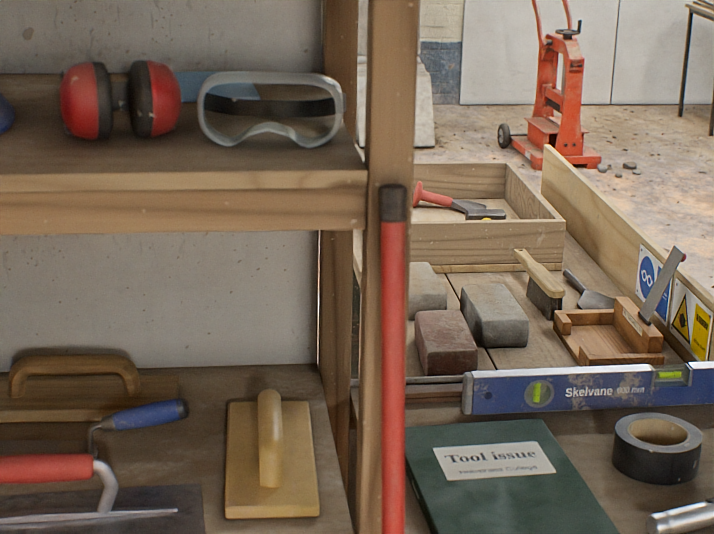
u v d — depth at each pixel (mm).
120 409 1636
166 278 1763
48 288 1746
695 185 6526
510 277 2961
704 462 1650
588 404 1792
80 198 1185
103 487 1476
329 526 1406
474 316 2599
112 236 1732
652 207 6120
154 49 1650
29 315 1757
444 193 3488
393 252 1200
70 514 1400
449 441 1651
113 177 1178
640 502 1548
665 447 1587
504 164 3480
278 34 1664
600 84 8340
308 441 1566
